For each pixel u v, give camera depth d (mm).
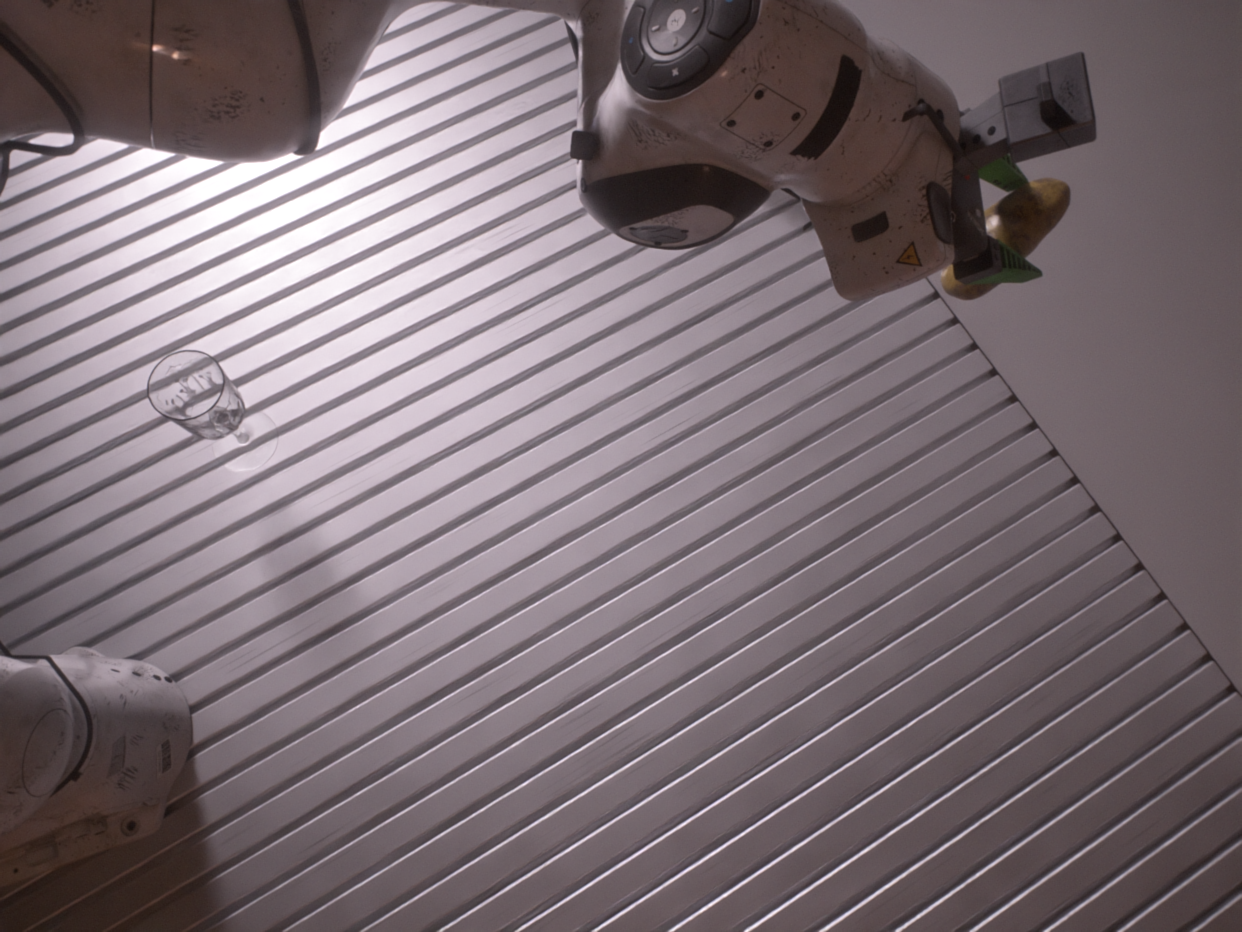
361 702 859
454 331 958
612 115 462
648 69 413
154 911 803
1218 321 695
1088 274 788
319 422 924
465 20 1072
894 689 869
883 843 829
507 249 996
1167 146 661
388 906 810
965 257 560
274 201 996
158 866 802
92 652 842
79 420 916
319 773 829
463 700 852
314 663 856
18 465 900
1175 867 832
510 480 914
